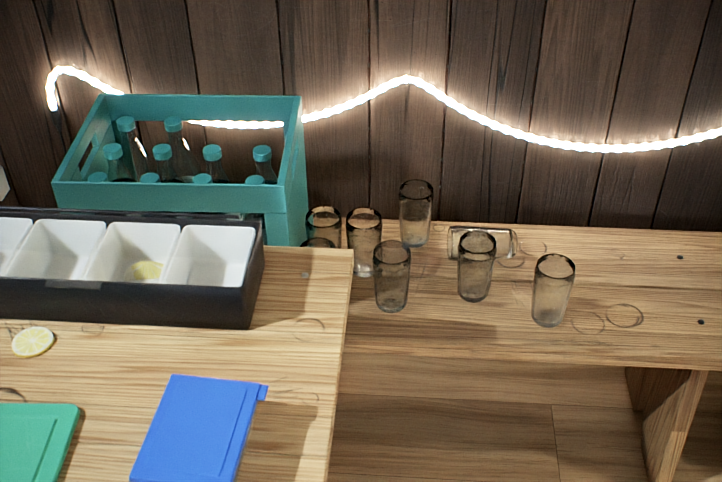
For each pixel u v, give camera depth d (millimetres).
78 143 1534
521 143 1856
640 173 1883
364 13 1691
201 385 1054
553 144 1827
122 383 1149
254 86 1818
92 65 1815
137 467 964
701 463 1916
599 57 1712
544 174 1903
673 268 1750
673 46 1686
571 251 1795
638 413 2027
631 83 1744
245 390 1047
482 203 1968
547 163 1884
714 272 1739
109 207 1471
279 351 1191
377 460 1932
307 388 1139
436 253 1795
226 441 988
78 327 1232
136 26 1747
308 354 1186
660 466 1799
